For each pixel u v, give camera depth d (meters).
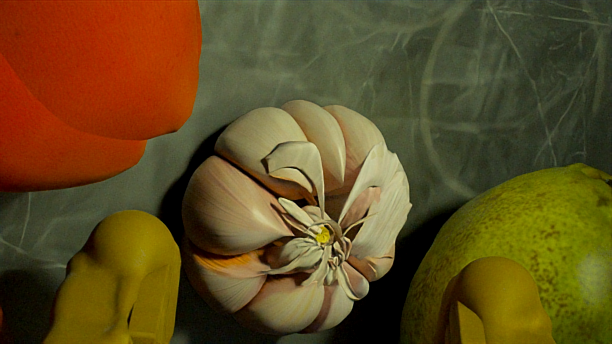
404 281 0.370
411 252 0.369
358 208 0.315
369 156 0.313
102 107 0.228
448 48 0.357
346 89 0.342
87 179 0.243
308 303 0.315
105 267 0.268
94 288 0.262
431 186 0.366
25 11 0.214
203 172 0.311
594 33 0.385
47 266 0.309
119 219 0.271
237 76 0.323
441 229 0.354
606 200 0.326
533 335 0.269
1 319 0.278
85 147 0.233
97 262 0.269
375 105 0.348
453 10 0.354
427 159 0.363
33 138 0.226
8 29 0.215
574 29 0.380
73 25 0.217
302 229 0.305
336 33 0.336
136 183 0.316
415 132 0.358
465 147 0.369
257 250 0.316
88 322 0.252
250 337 0.346
